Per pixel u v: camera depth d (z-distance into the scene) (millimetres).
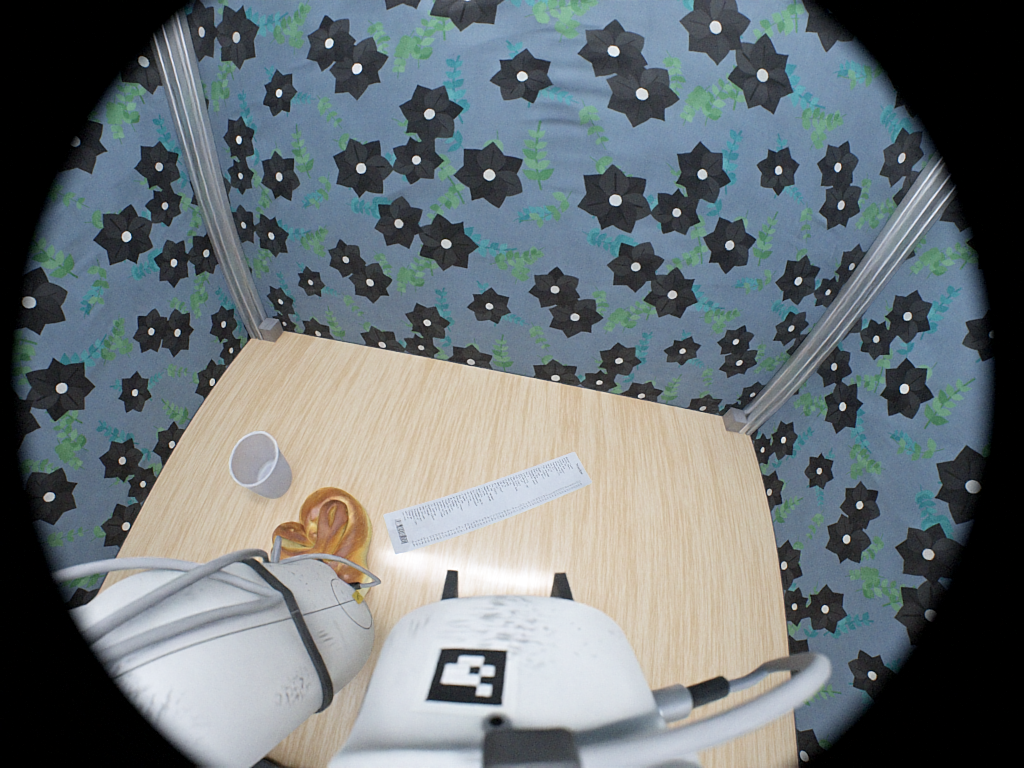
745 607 303
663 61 177
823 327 334
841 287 288
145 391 277
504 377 552
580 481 439
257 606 68
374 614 282
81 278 150
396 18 169
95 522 176
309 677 68
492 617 63
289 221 371
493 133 274
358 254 413
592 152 274
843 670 150
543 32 178
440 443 453
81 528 155
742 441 521
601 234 348
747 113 187
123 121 130
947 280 133
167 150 203
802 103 152
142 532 239
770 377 456
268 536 311
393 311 489
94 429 189
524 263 397
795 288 321
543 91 230
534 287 423
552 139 271
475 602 70
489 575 339
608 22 159
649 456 479
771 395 451
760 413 477
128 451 245
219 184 301
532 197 328
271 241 398
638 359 488
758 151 213
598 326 454
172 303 308
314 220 370
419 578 324
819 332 343
